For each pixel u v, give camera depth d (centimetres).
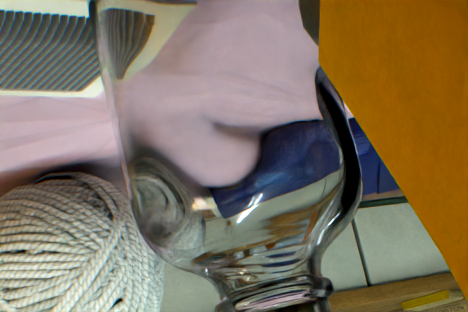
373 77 5.2
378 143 5.4
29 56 21.2
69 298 30.3
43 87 23.2
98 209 31.5
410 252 187.0
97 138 31.2
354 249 181.2
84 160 33.2
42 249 30.3
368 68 5.2
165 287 162.4
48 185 32.1
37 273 30.1
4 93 23.8
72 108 27.9
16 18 19.7
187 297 163.9
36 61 21.6
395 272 184.4
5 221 30.8
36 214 30.6
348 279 179.2
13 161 31.2
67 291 30.3
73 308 30.5
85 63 22.4
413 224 188.7
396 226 186.7
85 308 30.6
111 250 30.9
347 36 5.4
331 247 179.0
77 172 33.1
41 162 32.1
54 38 20.8
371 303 180.9
